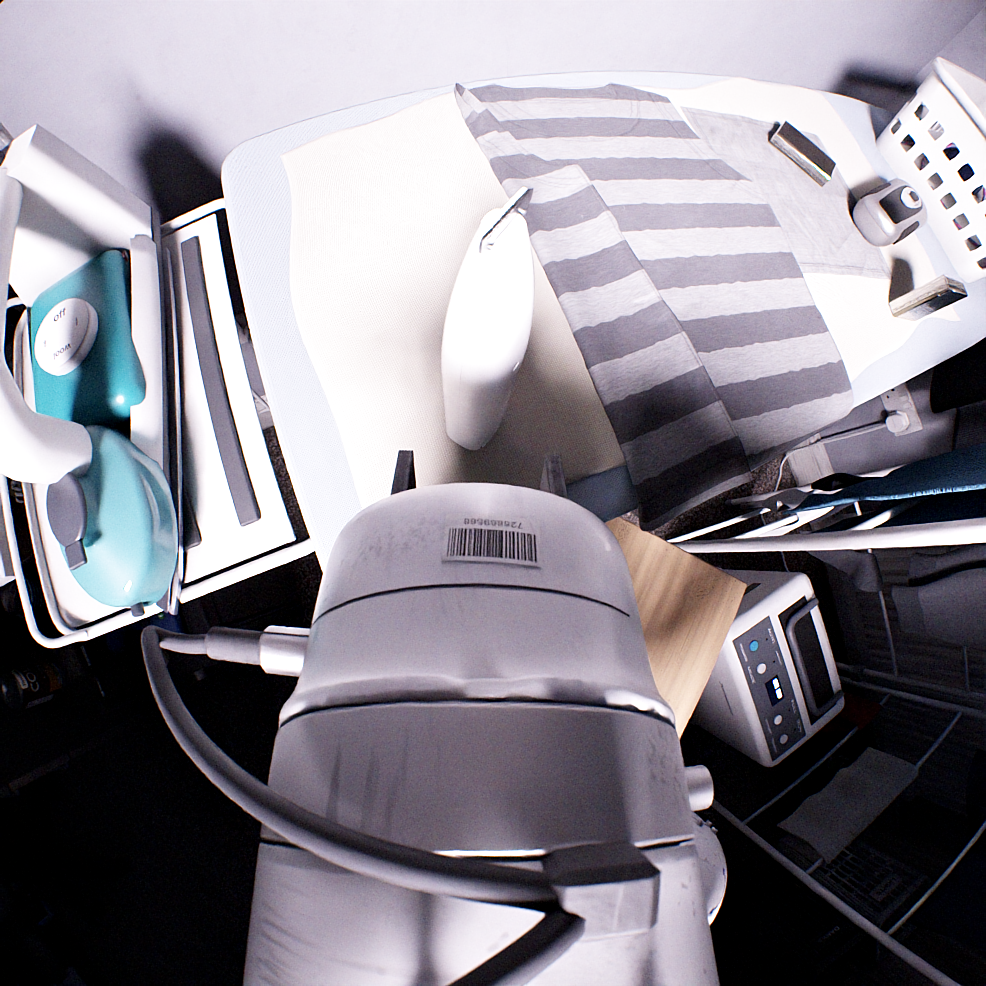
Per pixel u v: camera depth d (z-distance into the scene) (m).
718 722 0.812
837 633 1.249
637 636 0.091
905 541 0.272
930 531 0.248
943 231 0.351
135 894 0.880
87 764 0.931
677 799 0.058
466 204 0.285
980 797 0.411
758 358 0.295
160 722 0.991
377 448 0.259
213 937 0.897
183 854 0.937
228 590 0.706
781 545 0.423
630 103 0.317
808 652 0.699
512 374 0.172
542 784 0.050
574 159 0.299
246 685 1.041
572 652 0.077
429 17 0.310
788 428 0.292
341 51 0.317
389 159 0.284
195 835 0.954
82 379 0.204
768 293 0.304
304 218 0.271
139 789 0.949
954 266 0.360
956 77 0.254
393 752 0.053
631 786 0.054
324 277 0.268
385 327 0.268
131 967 0.807
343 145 0.281
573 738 0.055
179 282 0.273
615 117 0.311
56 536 0.167
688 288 0.295
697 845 0.144
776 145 0.331
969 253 0.332
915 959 0.247
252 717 1.031
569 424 0.274
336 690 0.062
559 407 0.274
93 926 0.754
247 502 0.258
